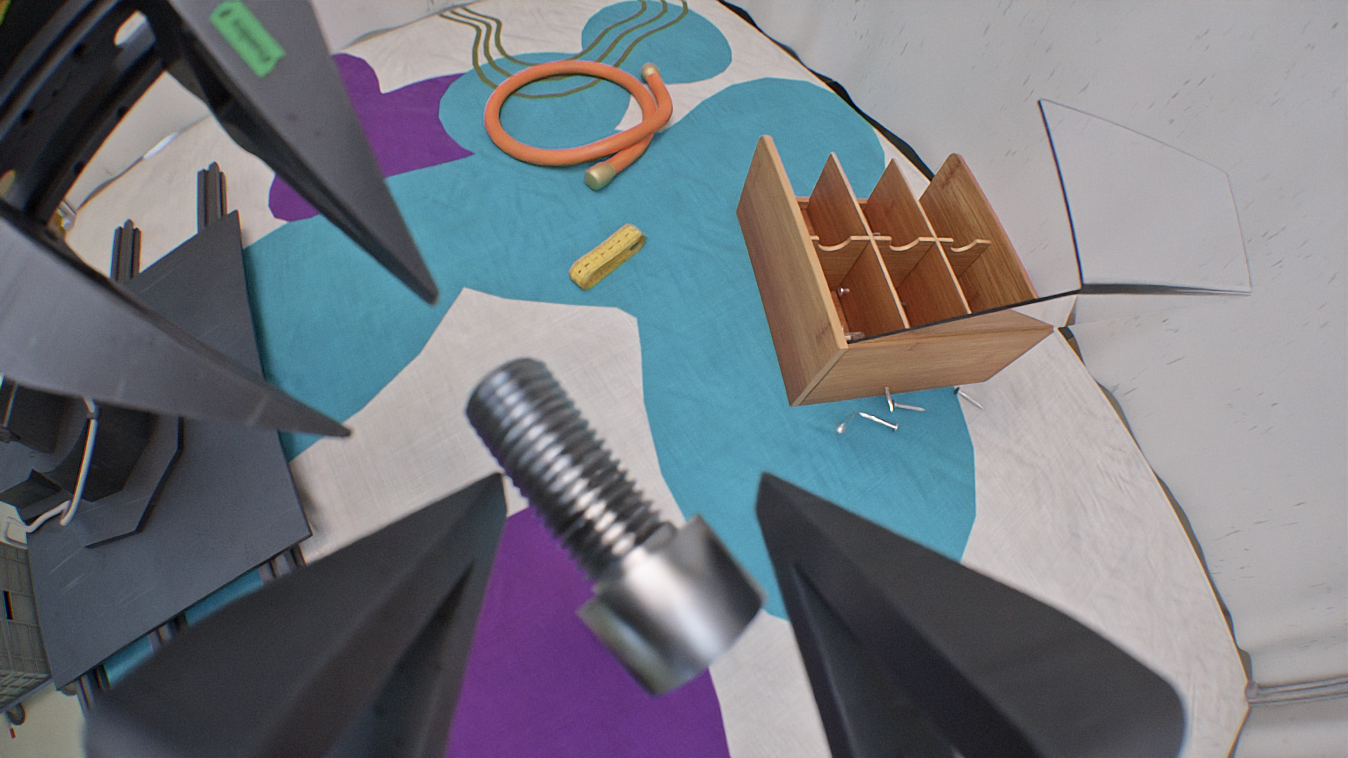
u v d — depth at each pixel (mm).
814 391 422
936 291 447
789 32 679
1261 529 361
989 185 542
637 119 575
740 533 398
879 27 556
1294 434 301
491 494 87
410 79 570
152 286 366
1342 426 242
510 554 368
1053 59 390
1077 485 458
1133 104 346
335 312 425
